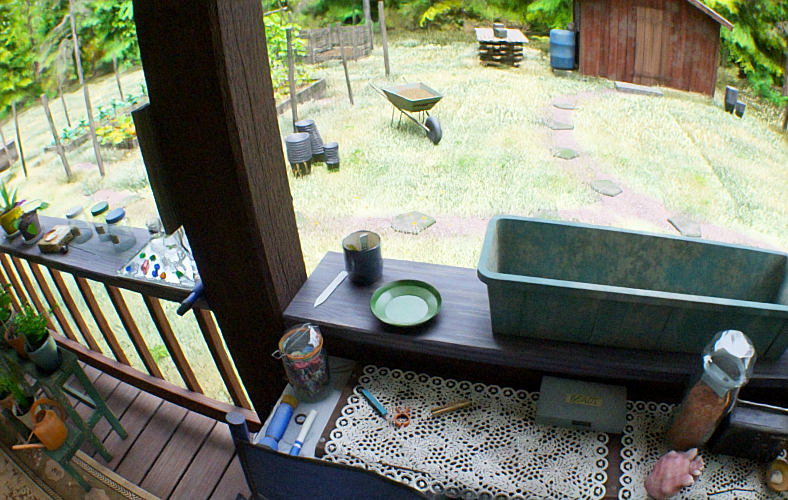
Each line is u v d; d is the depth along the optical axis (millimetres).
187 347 3187
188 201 802
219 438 1562
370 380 898
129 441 1521
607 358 750
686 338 702
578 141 6086
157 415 1641
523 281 707
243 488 1386
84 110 11727
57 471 1340
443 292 935
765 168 5348
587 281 867
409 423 806
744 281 754
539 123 6656
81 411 1627
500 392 849
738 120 7427
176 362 1456
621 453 698
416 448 763
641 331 722
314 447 796
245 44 668
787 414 571
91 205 5556
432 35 13733
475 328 845
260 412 1163
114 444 1501
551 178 5098
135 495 1313
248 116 717
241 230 801
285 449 792
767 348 656
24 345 1151
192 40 611
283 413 823
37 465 1342
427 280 970
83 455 1429
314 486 627
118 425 1491
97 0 16302
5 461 1318
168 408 1674
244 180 744
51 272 1471
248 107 713
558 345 790
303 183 5323
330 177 5403
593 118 6977
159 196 783
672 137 6348
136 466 1427
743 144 6024
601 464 687
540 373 842
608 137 6210
